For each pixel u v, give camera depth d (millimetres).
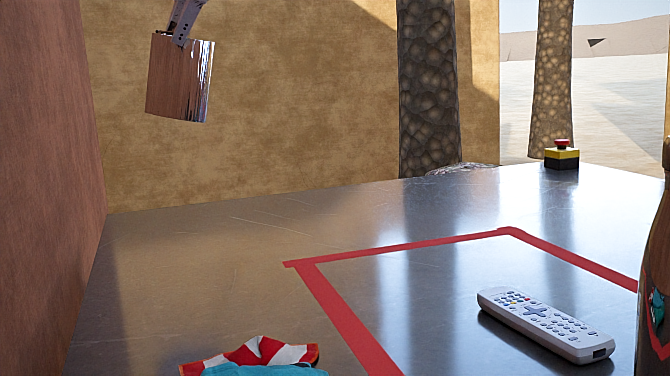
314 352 697
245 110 4933
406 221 1243
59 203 1243
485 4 5429
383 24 5166
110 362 711
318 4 4963
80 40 2200
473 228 1165
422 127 4068
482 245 1060
